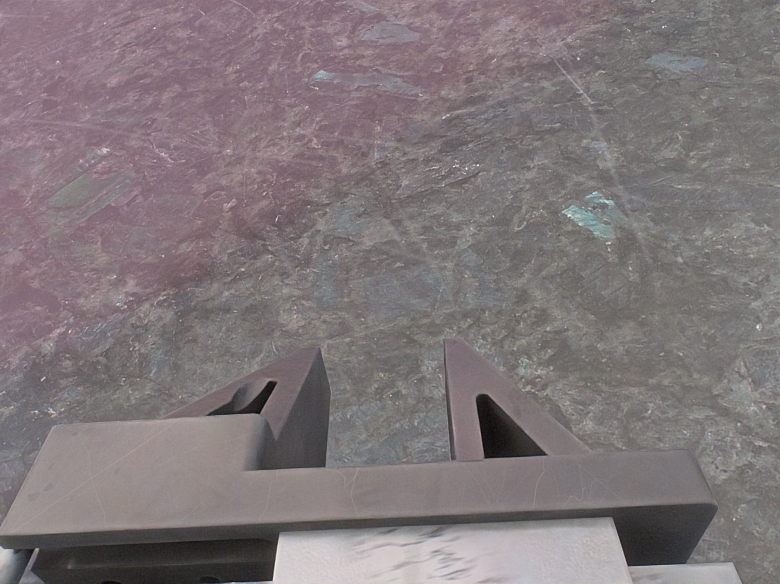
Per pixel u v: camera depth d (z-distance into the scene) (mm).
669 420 275
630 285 302
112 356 345
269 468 80
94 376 343
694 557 253
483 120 355
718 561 251
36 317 366
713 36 346
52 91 438
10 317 370
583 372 290
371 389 308
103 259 372
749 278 291
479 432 104
